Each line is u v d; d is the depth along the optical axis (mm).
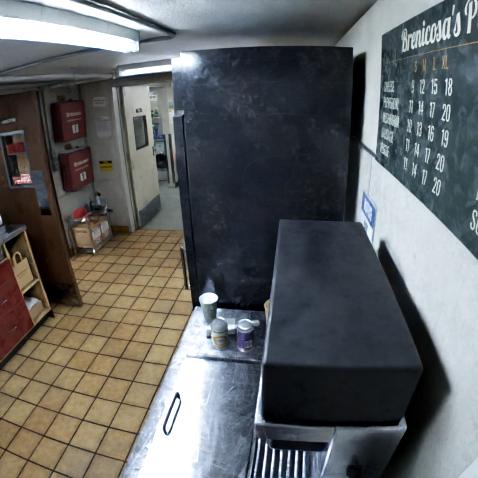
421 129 558
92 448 1627
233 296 1460
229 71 1072
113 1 750
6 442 1558
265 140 1156
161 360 2334
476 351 350
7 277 2188
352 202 1304
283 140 1146
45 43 1106
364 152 1084
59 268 2782
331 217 1238
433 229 522
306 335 472
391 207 775
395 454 567
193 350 1223
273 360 429
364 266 647
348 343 450
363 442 460
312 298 556
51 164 3434
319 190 1202
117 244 4198
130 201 4428
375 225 929
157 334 2607
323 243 750
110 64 2220
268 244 1326
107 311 2888
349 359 421
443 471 361
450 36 396
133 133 4293
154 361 2323
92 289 3220
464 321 393
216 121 1152
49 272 2826
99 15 867
